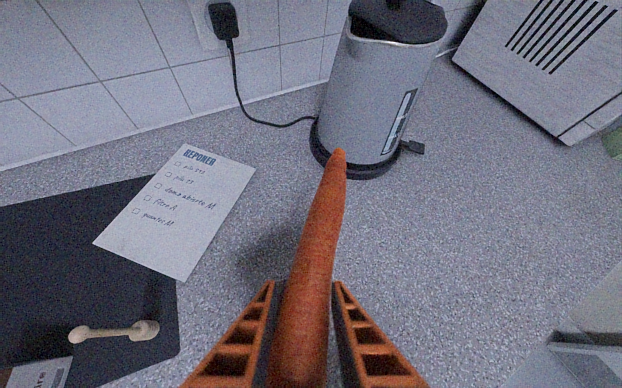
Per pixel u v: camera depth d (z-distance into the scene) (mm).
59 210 332
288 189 383
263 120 461
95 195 348
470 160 449
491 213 390
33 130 340
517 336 296
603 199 425
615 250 372
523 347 290
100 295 281
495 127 506
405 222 368
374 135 330
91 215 332
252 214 354
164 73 366
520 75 498
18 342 252
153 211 339
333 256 117
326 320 100
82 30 285
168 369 252
